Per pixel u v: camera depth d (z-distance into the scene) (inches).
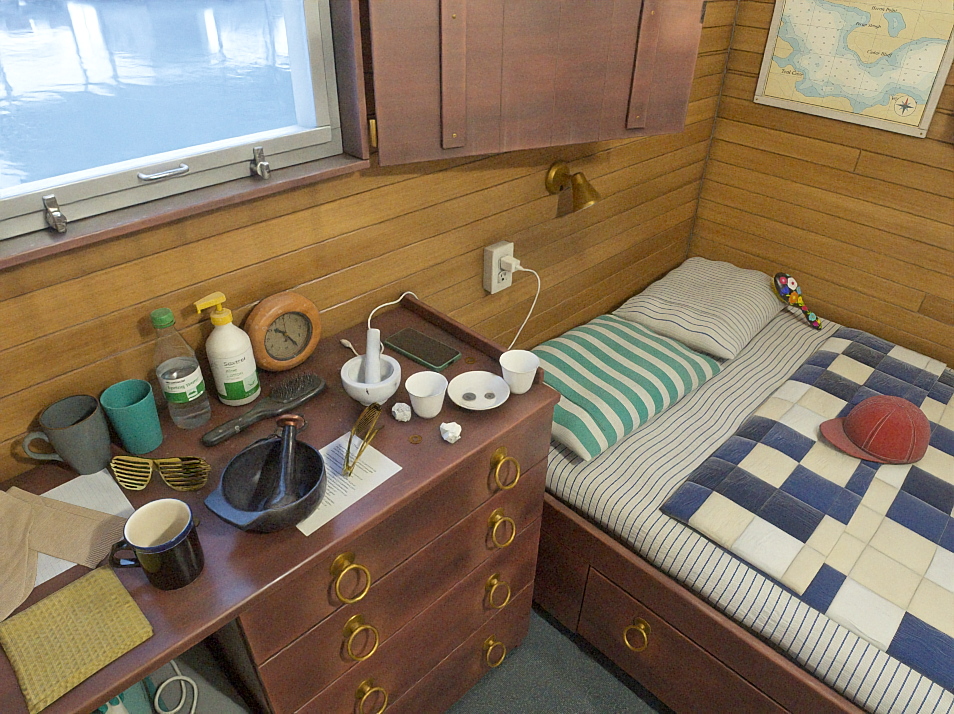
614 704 58.73
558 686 60.18
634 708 58.41
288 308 43.01
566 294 72.54
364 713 42.29
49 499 34.81
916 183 67.06
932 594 44.07
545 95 44.75
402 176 48.34
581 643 63.98
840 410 60.76
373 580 38.03
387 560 38.20
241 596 30.18
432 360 46.42
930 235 68.02
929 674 39.40
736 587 46.41
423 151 43.18
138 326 38.42
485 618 52.51
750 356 70.63
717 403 63.42
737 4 72.87
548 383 59.23
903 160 67.15
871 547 47.69
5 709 25.11
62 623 28.34
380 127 41.05
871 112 67.28
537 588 63.55
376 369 41.97
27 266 32.58
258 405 41.35
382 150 41.93
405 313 52.82
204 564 31.66
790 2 68.65
